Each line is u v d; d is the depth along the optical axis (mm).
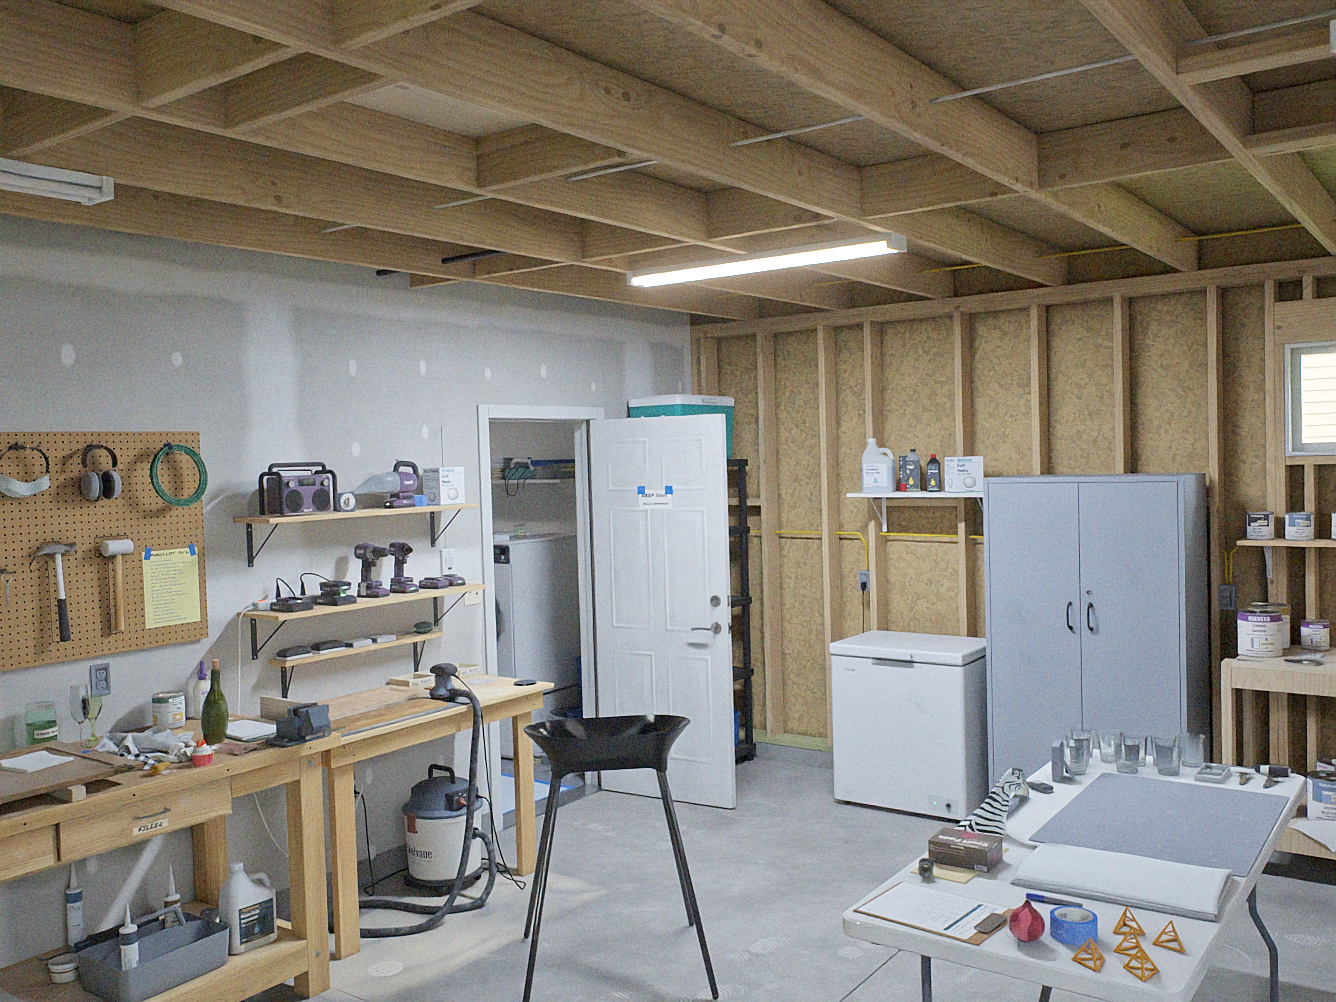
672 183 4092
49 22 2341
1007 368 6020
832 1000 3834
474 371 5557
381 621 5094
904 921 2651
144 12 2420
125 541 4069
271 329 4643
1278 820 3287
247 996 3760
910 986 3917
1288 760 5212
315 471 4670
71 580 3969
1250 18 2645
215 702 3882
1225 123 2904
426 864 4843
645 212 3962
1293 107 3168
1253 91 3205
